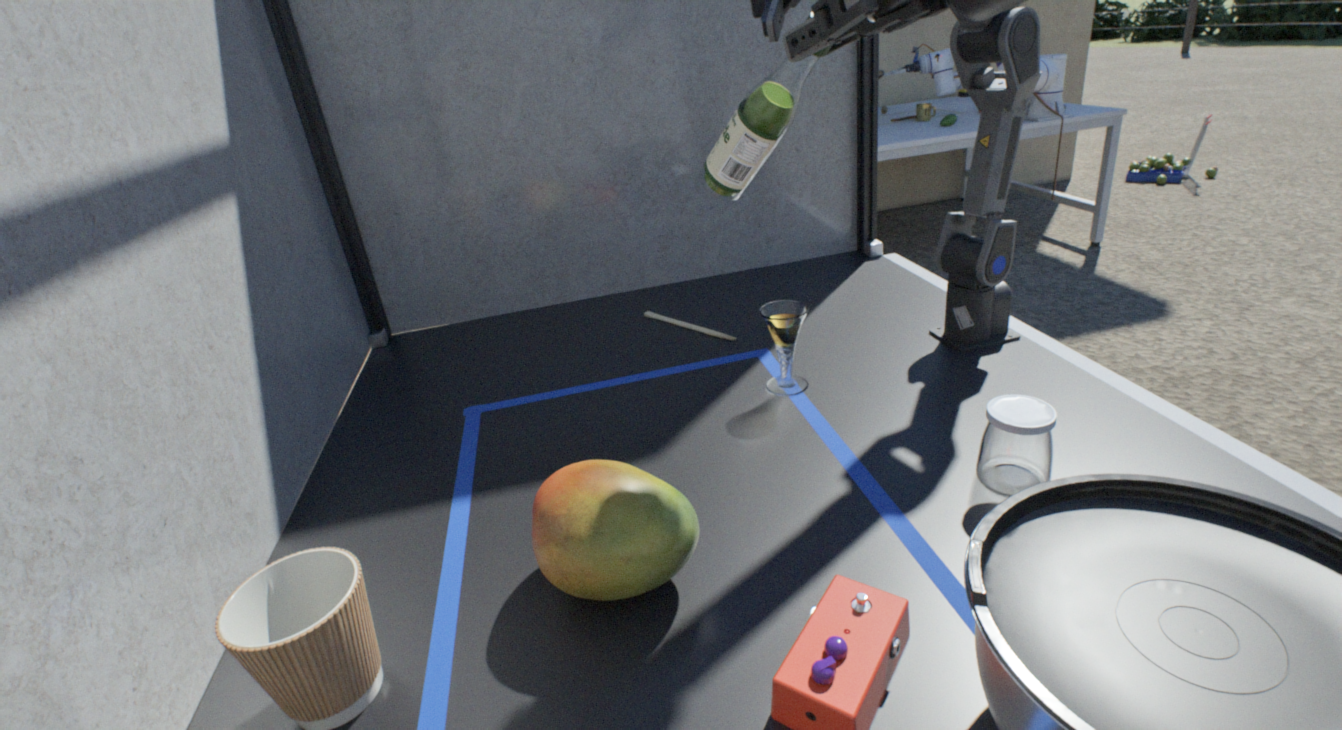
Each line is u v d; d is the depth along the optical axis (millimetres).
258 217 847
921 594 568
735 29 1173
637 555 544
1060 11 4421
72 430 471
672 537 559
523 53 1122
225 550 633
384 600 635
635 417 890
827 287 1228
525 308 1306
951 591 566
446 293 1263
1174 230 3742
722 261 1349
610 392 961
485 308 1290
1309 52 10262
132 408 540
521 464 820
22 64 484
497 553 678
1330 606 373
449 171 1175
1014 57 781
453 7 1073
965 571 410
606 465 601
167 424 582
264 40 975
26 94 483
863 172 1301
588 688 523
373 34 1066
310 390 909
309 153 1083
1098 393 811
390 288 1237
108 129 575
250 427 727
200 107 747
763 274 1330
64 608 433
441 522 734
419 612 616
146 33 662
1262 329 2620
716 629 560
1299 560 402
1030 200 4591
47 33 517
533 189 1217
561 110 1171
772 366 974
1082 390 821
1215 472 659
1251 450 686
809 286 1243
